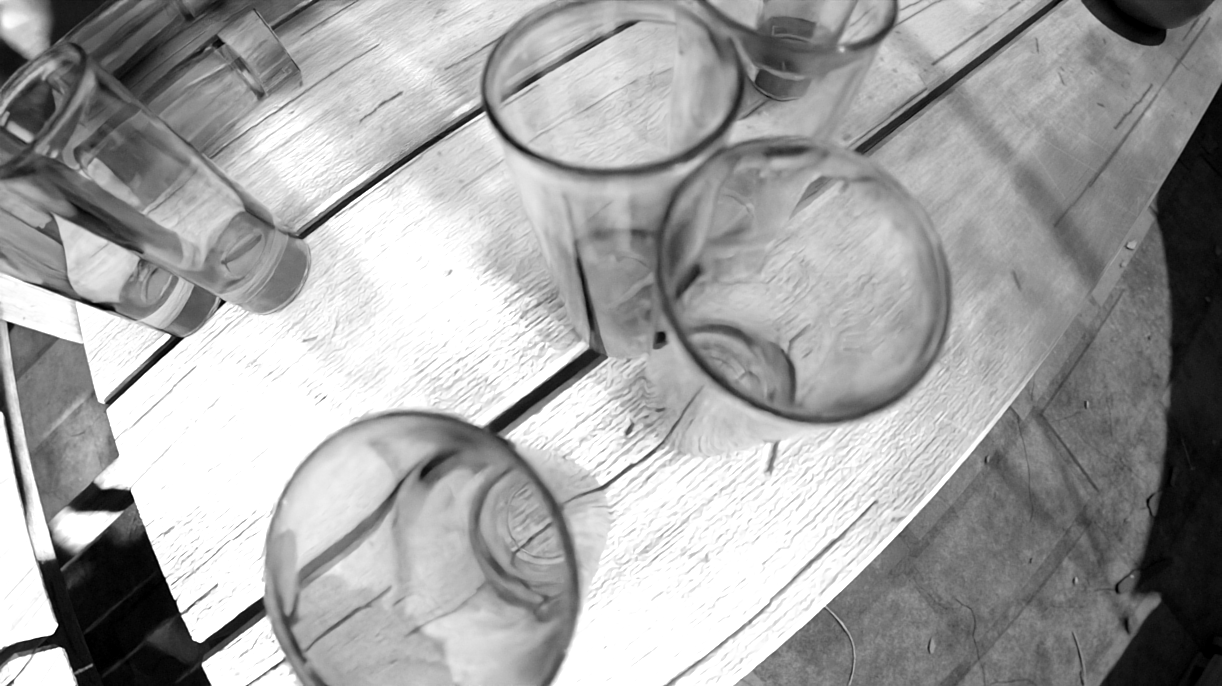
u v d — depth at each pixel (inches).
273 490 5.99
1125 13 8.42
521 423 6.24
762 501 5.87
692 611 5.51
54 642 7.26
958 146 7.33
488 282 6.77
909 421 6.08
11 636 4.32
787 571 5.61
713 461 6.03
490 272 6.81
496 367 6.42
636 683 5.27
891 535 5.70
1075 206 6.98
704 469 6.01
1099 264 6.66
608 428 6.18
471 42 8.19
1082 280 6.58
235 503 5.93
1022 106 7.62
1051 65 7.96
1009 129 7.45
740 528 5.78
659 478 5.99
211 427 6.25
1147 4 7.76
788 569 5.61
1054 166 7.22
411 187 7.27
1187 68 8.11
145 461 6.11
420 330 6.60
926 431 6.03
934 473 5.86
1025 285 6.58
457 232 7.01
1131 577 29.81
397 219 7.12
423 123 7.66
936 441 5.98
